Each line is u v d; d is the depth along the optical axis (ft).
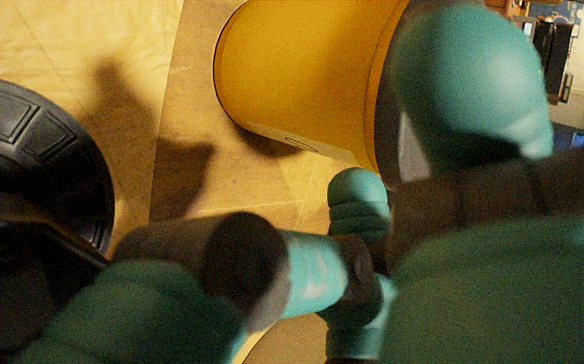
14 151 0.207
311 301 0.189
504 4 4.795
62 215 0.249
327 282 0.197
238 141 0.587
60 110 0.224
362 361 0.248
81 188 0.256
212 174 0.568
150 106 0.441
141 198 0.477
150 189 0.484
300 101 0.419
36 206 0.170
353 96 0.370
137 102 0.425
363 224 0.308
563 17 5.151
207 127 0.528
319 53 0.385
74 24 0.329
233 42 0.462
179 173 0.517
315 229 0.886
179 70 0.457
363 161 0.433
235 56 0.461
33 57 0.309
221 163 0.575
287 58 0.411
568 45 4.486
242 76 0.461
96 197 0.279
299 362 0.494
